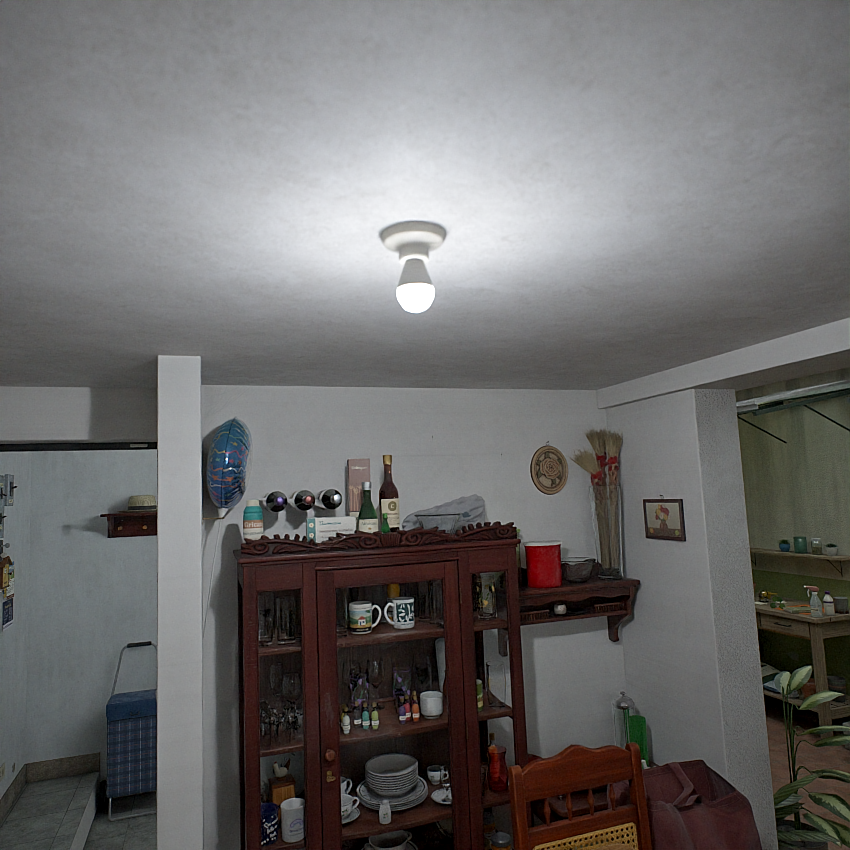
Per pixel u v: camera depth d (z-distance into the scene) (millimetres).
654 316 1697
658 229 1118
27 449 2377
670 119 782
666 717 2581
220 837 2259
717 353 2223
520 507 2767
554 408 2874
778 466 5459
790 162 901
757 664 2380
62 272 1203
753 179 947
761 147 857
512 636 2260
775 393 5483
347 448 2557
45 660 4082
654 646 2646
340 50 637
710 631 2353
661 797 2200
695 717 2428
